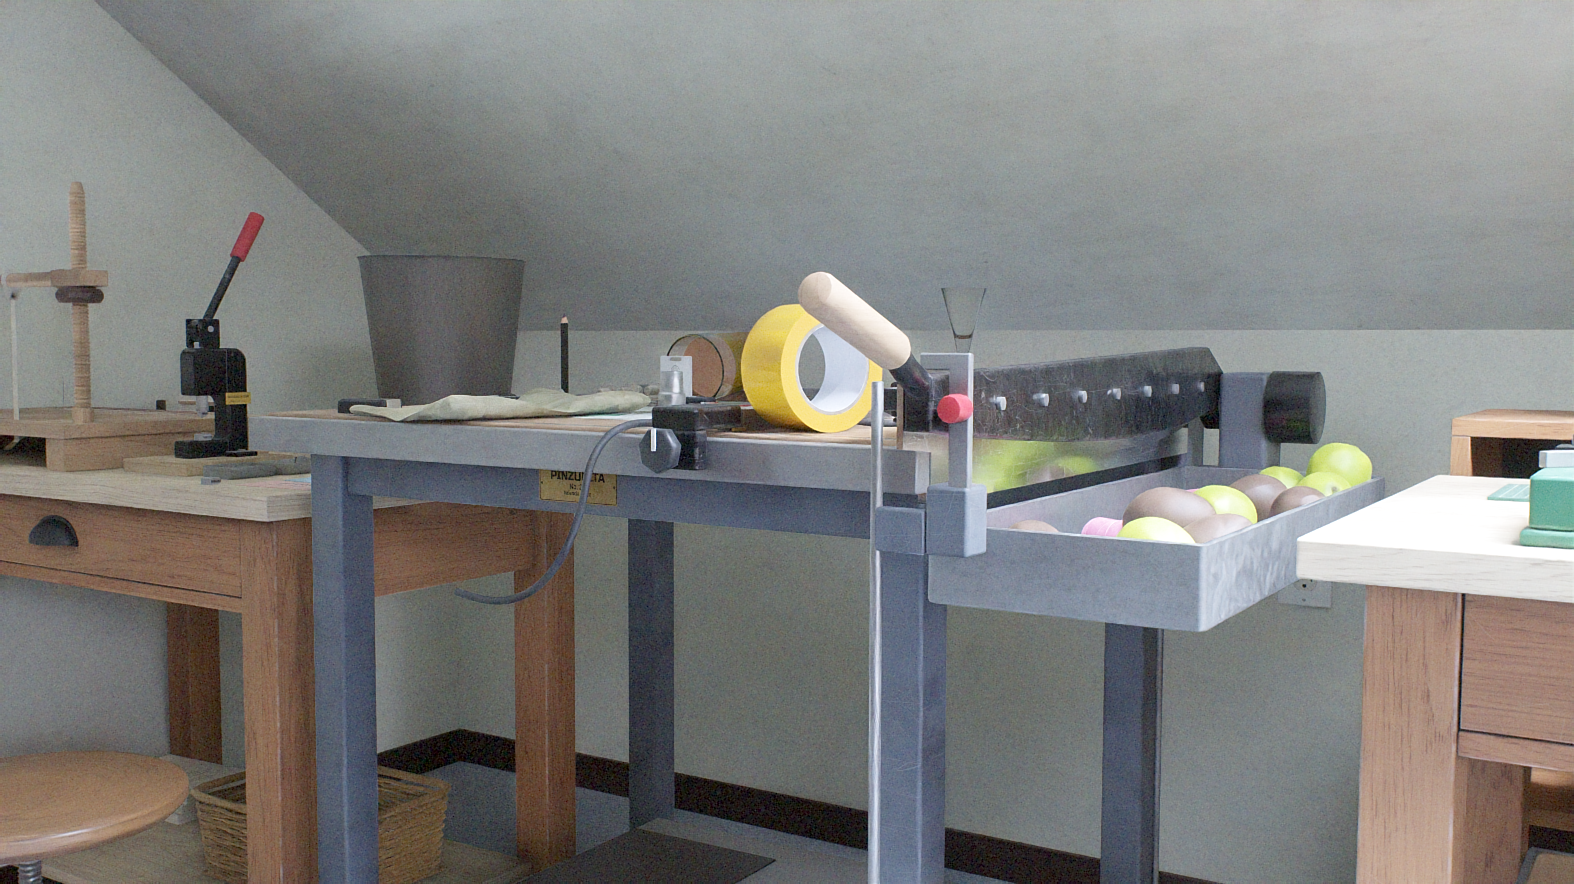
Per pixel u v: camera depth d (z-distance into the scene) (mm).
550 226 2791
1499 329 2177
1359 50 1789
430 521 1981
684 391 1784
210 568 1815
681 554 3033
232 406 2029
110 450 2026
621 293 2940
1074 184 2188
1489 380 2189
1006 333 2610
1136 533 1143
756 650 2944
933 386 1102
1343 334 2299
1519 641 1020
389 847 2050
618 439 1311
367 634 1649
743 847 1961
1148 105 1989
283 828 1770
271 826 1775
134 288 2676
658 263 2787
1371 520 1160
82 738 2626
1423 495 1350
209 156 2796
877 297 2647
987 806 2683
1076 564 1108
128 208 2660
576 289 2985
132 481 1851
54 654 2575
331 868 1650
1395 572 1022
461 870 2154
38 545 2020
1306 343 2330
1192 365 1631
